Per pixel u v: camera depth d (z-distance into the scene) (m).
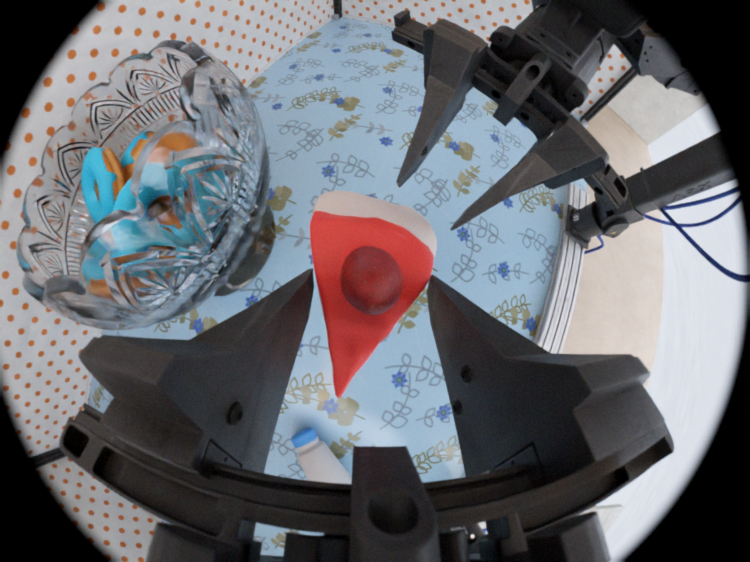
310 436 0.288
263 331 0.060
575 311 1.257
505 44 0.073
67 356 0.237
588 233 0.327
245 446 0.051
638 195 0.200
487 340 0.060
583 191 0.383
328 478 0.254
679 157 0.125
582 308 1.262
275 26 0.362
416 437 0.319
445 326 0.086
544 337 0.333
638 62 0.054
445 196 0.385
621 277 1.315
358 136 0.402
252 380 0.056
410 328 0.348
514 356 0.053
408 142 0.403
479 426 0.060
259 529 0.274
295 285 0.085
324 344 0.340
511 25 0.337
